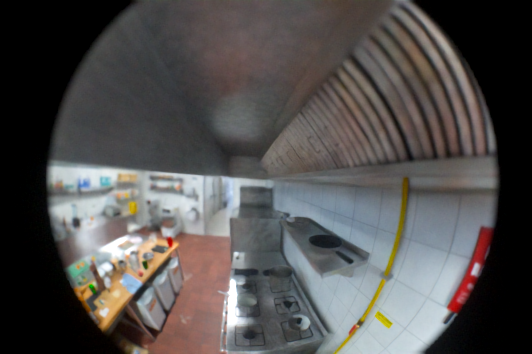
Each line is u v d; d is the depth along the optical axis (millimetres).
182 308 1178
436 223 229
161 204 3900
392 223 447
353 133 438
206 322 1078
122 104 205
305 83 490
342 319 545
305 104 548
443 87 75
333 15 175
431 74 82
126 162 262
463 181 125
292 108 673
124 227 2071
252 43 338
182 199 4071
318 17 198
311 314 766
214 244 3678
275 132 1124
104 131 162
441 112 111
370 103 302
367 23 109
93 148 131
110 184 1919
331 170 710
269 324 697
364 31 131
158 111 425
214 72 488
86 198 1046
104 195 1731
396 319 215
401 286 292
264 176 3079
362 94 297
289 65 461
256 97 746
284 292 1117
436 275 154
